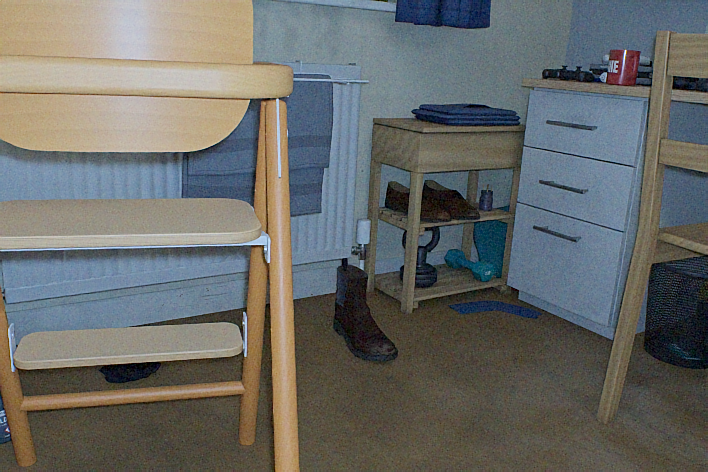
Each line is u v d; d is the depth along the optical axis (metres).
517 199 2.167
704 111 1.916
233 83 0.772
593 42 2.525
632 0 2.367
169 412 1.450
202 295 1.981
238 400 1.517
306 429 1.415
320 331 1.923
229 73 0.767
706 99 1.580
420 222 2.050
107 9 0.745
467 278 2.308
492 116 2.088
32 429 1.352
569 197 1.988
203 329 1.195
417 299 2.096
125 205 0.963
